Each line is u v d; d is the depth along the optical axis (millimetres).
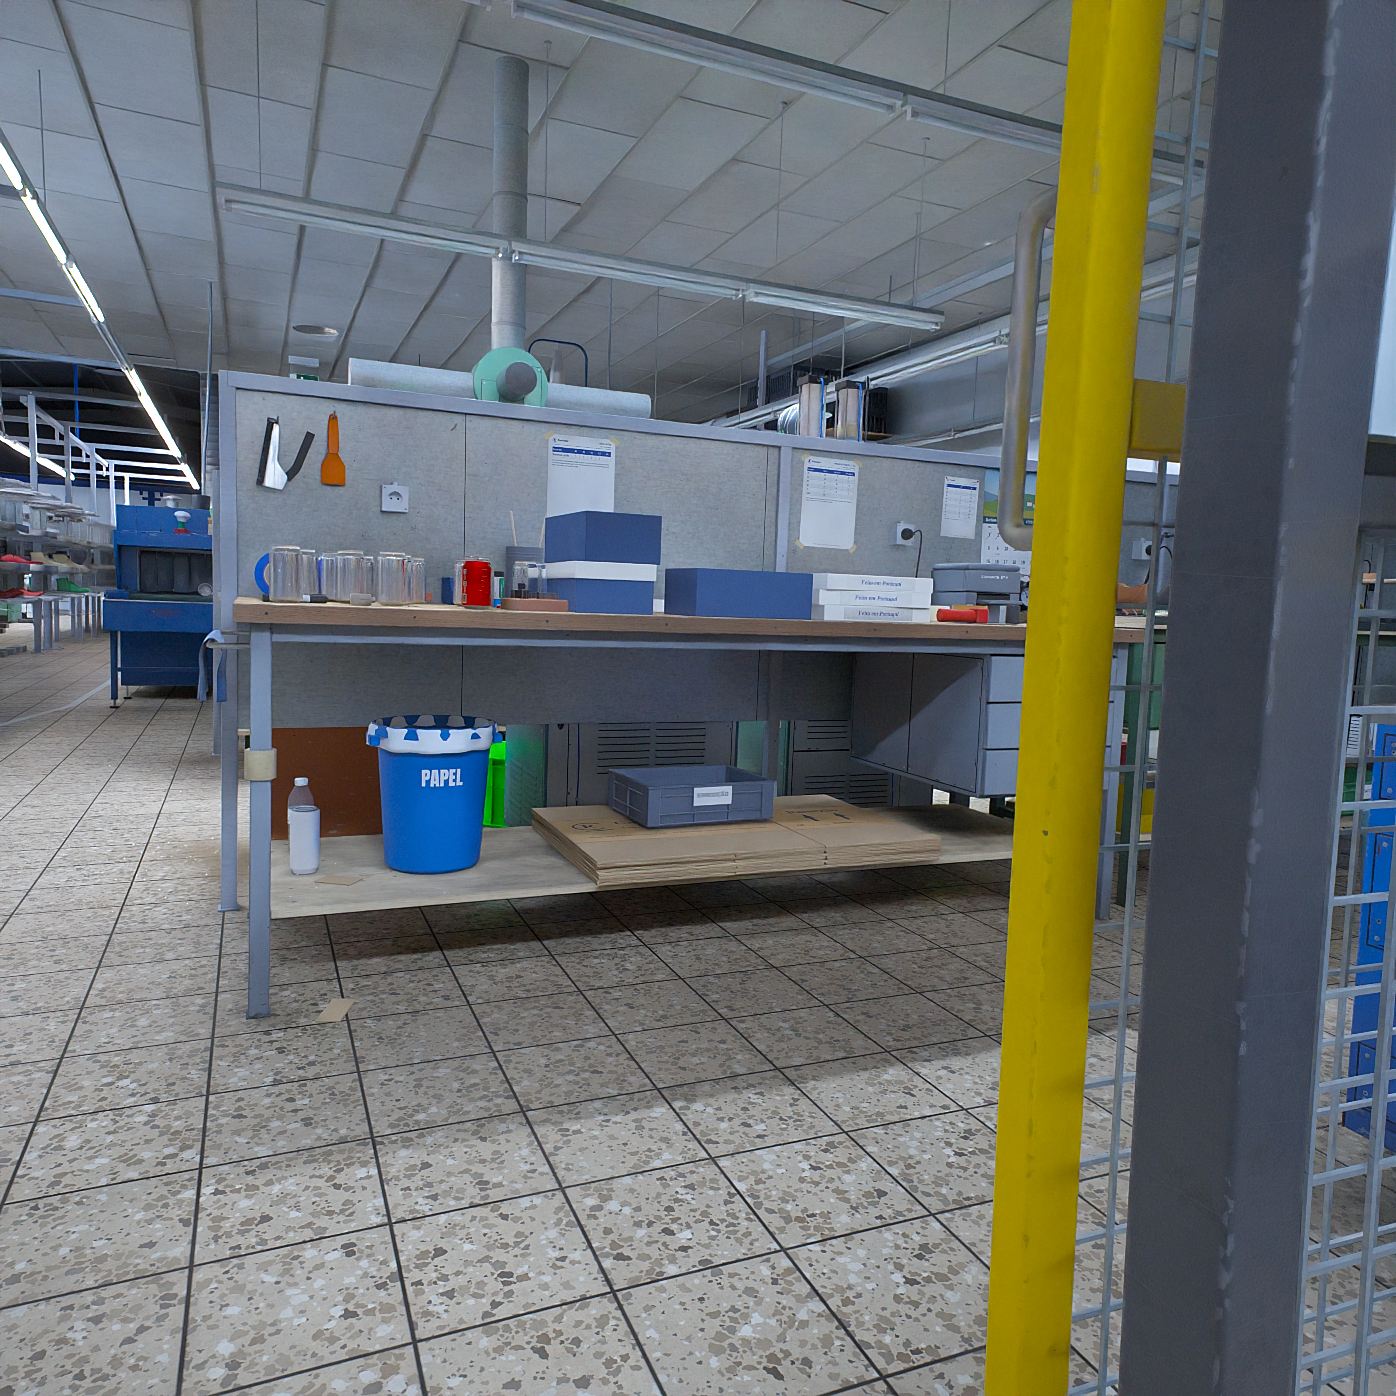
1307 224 458
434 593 3045
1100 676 612
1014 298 654
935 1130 1824
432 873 2545
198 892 3049
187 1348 1262
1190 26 5025
